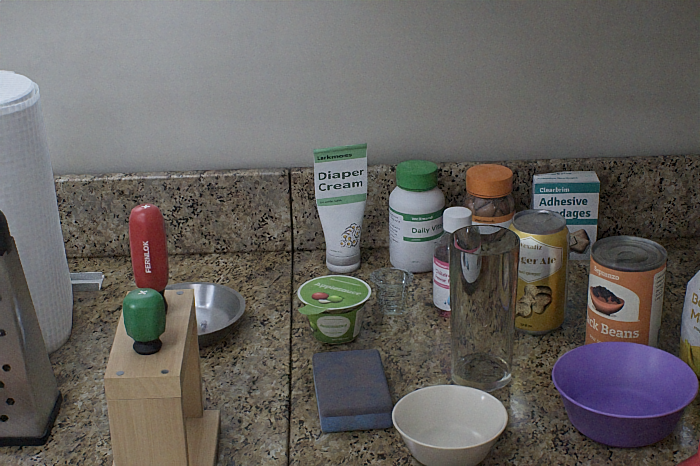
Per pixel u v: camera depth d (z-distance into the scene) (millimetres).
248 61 1479
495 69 1492
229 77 1486
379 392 1219
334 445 1188
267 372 1307
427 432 1189
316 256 1547
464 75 1494
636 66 1496
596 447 1175
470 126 1521
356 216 1492
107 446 1195
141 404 1042
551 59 1489
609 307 1279
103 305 1446
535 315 1345
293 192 1527
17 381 1177
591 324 1307
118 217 1534
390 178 1524
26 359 1174
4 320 1157
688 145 1539
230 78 1487
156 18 1455
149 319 1043
